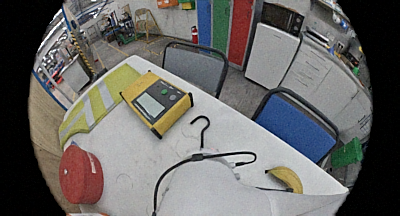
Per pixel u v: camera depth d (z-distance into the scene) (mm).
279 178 216
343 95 561
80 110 368
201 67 564
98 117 343
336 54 549
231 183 73
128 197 197
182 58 603
